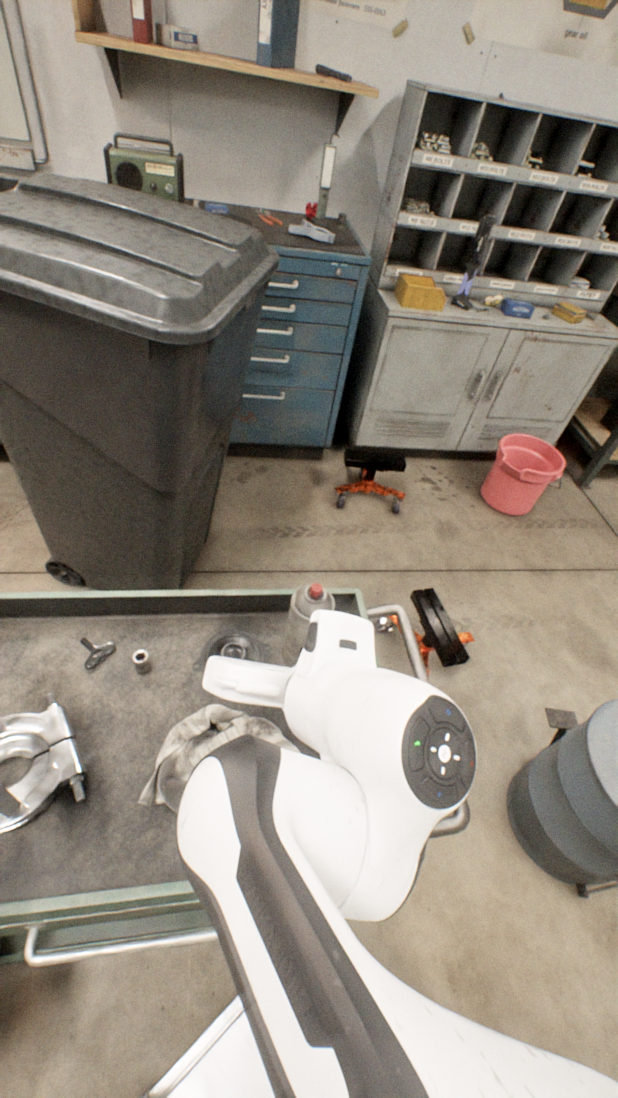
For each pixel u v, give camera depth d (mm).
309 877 248
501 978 1195
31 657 759
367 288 2300
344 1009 187
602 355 2284
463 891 1310
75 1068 998
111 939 1025
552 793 1257
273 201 2108
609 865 1173
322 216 1935
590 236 2110
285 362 2021
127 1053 1022
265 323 1928
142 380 998
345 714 357
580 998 1191
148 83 1788
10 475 2145
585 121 1792
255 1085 584
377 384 2251
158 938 585
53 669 751
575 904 1326
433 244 2110
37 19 1640
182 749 655
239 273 1101
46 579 1801
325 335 1995
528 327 2128
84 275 890
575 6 1772
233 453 2449
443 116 1919
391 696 337
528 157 1904
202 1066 589
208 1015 1078
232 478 2347
